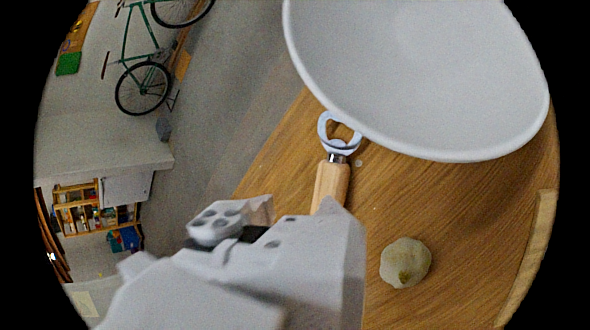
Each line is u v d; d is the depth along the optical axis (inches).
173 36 80.40
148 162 79.93
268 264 2.52
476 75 3.67
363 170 8.63
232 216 3.51
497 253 5.52
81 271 101.40
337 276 2.07
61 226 77.60
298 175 10.37
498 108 2.91
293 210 10.71
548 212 3.44
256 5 57.17
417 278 6.52
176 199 92.95
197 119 76.97
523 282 3.84
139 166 76.99
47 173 39.85
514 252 4.97
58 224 73.65
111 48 61.34
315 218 3.49
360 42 4.82
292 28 4.19
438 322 6.81
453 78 4.12
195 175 80.60
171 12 70.19
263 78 57.65
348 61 4.65
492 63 3.25
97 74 63.96
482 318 5.41
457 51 4.01
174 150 89.70
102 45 56.40
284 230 3.18
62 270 63.09
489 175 5.83
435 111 3.91
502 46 2.82
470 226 6.31
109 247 139.85
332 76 4.33
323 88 4.02
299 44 4.23
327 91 4.02
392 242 8.13
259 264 2.54
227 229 3.15
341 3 4.58
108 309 34.08
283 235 3.03
